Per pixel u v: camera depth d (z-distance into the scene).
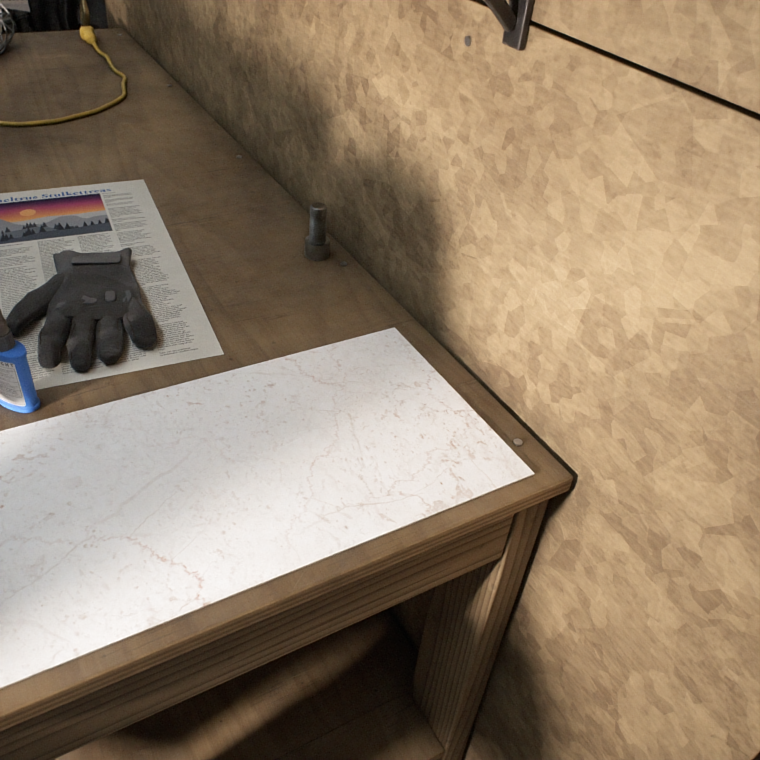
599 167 0.529
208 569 0.529
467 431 0.666
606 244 0.542
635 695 0.648
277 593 0.520
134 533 0.549
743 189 0.437
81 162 1.045
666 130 0.473
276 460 0.619
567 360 0.613
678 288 0.496
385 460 0.629
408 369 0.730
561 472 0.637
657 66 0.466
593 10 0.499
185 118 1.207
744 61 0.416
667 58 0.459
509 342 0.676
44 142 1.088
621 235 0.528
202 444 0.626
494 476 0.625
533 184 0.594
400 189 0.774
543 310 0.623
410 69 0.703
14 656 0.467
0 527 0.543
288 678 0.998
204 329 0.757
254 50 1.014
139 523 0.556
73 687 0.459
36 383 0.672
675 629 0.583
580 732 0.739
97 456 0.606
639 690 0.641
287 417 0.661
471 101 0.636
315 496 0.591
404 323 0.796
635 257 0.522
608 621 0.654
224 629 0.504
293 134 0.973
